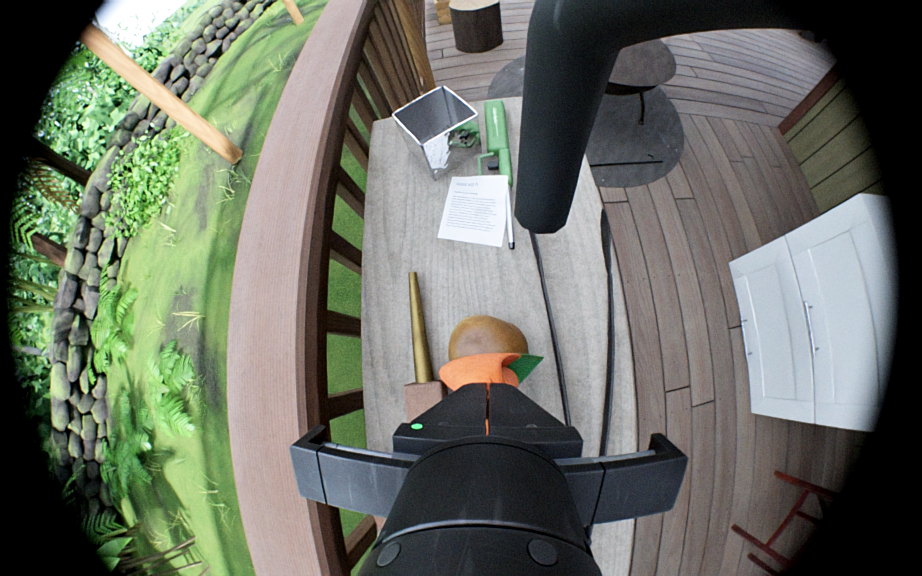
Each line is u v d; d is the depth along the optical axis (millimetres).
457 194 404
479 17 1346
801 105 841
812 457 650
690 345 993
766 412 743
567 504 55
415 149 387
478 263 374
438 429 100
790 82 1169
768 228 1014
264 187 327
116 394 1709
